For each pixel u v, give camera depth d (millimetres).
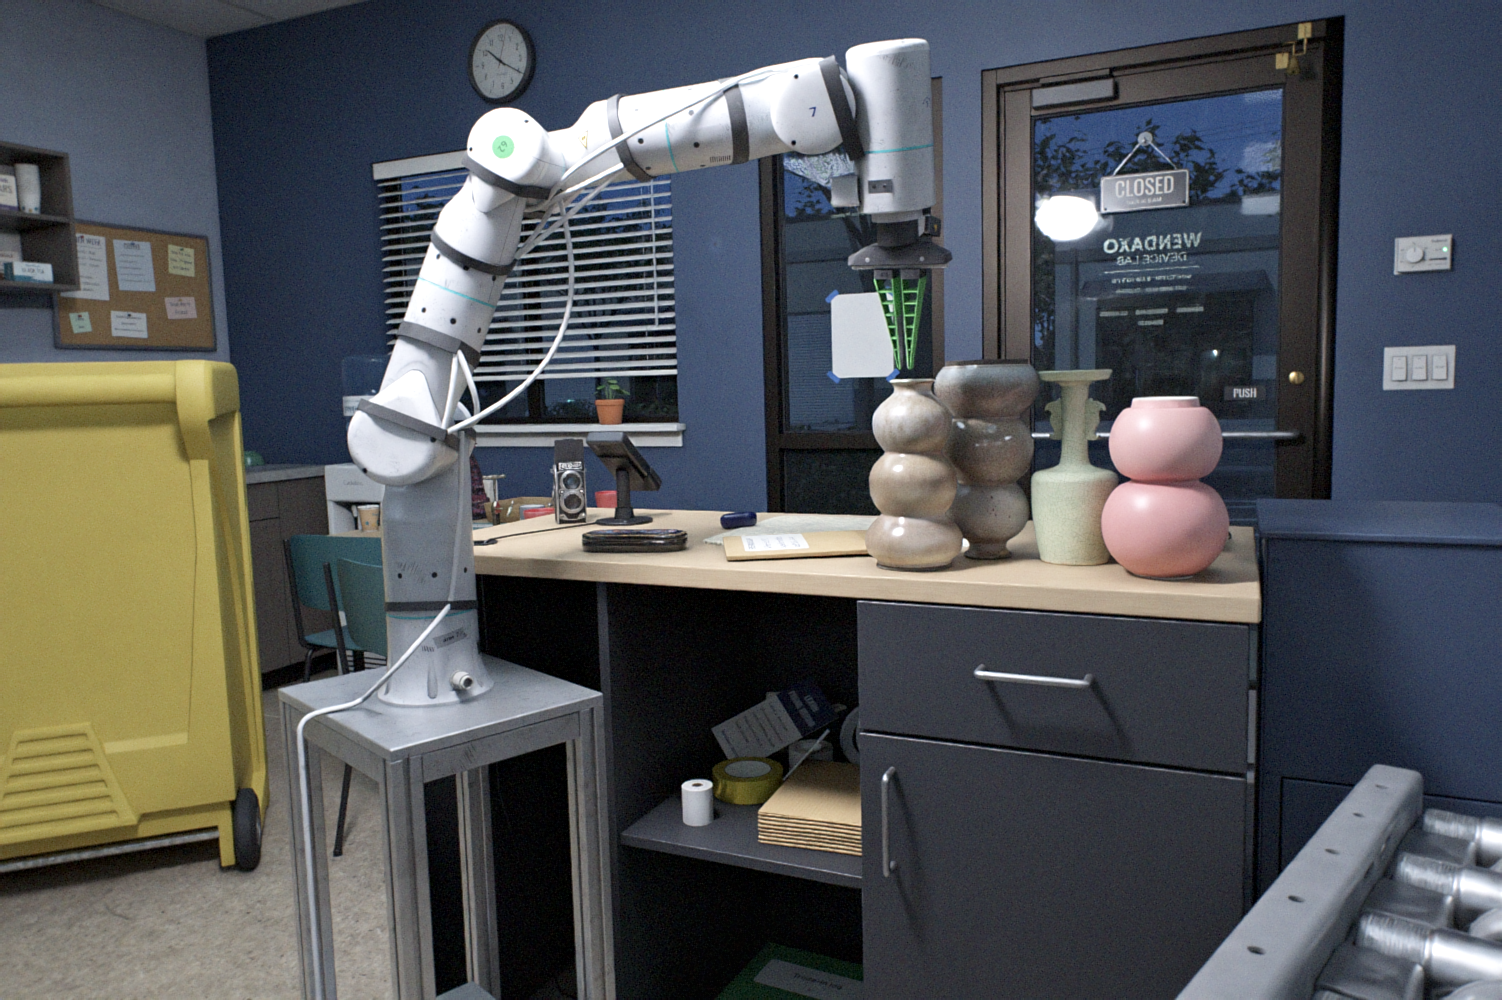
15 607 2437
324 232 4431
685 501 3829
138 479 2500
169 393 2397
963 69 3256
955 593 1333
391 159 4241
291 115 4442
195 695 2574
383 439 1339
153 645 2548
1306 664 1375
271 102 4482
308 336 4531
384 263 4378
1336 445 2933
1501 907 878
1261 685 1401
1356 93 2828
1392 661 1333
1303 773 1390
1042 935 1331
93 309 4160
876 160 1250
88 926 2430
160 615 2547
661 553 1617
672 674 1772
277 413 4657
